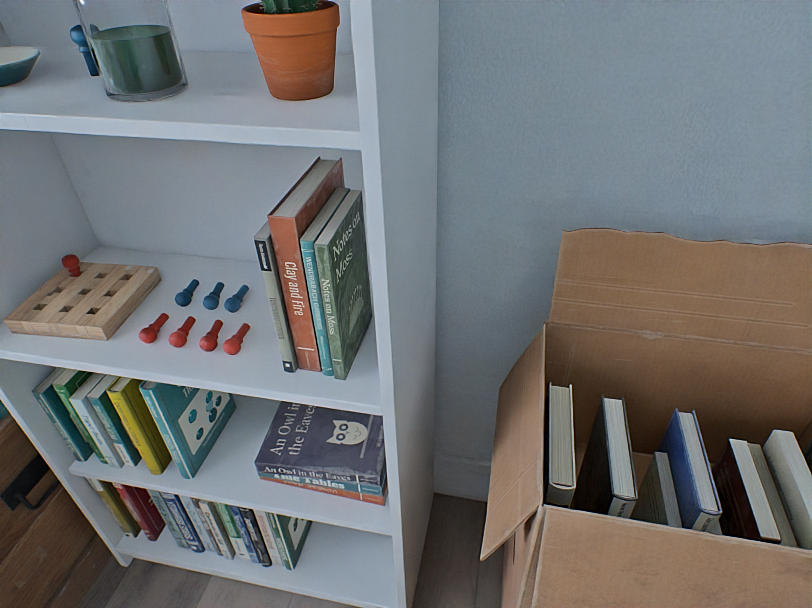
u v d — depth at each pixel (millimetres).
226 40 679
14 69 562
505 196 767
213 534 1004
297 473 833
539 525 553
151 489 906
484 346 950
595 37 623
